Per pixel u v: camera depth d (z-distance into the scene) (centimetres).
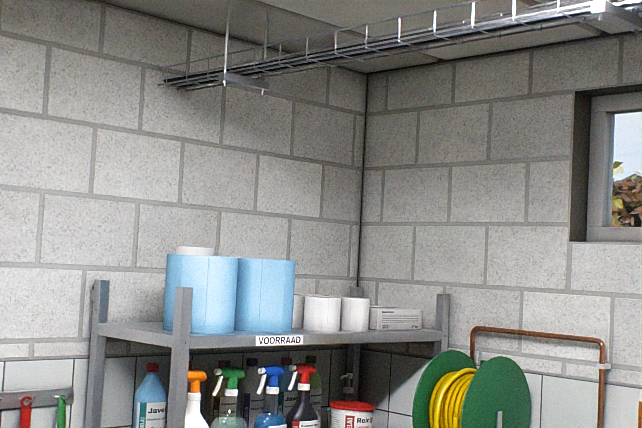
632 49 257.8
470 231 293.6
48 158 244.0
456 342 294.4
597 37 266.4
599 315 258.8
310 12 256.0
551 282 270.8
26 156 239.6
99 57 254.9
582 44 269.5
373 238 324.1
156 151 268.0
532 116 280.0
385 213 320.7
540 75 279.1
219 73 242.5
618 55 260.9
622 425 250.9
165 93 270.3
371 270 323.5
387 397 313.0
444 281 299.7
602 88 264.3
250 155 293.0
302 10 254.4
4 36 235.5
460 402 254.8
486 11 246.1
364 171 330.0
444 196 302.4
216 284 234.1
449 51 292.7
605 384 255.5
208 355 280.5
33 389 240.2
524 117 282.0
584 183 274.1
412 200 312.2
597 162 273.9
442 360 266.3
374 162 326.5
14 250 237.2
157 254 268.1
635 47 257.1
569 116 270.7
